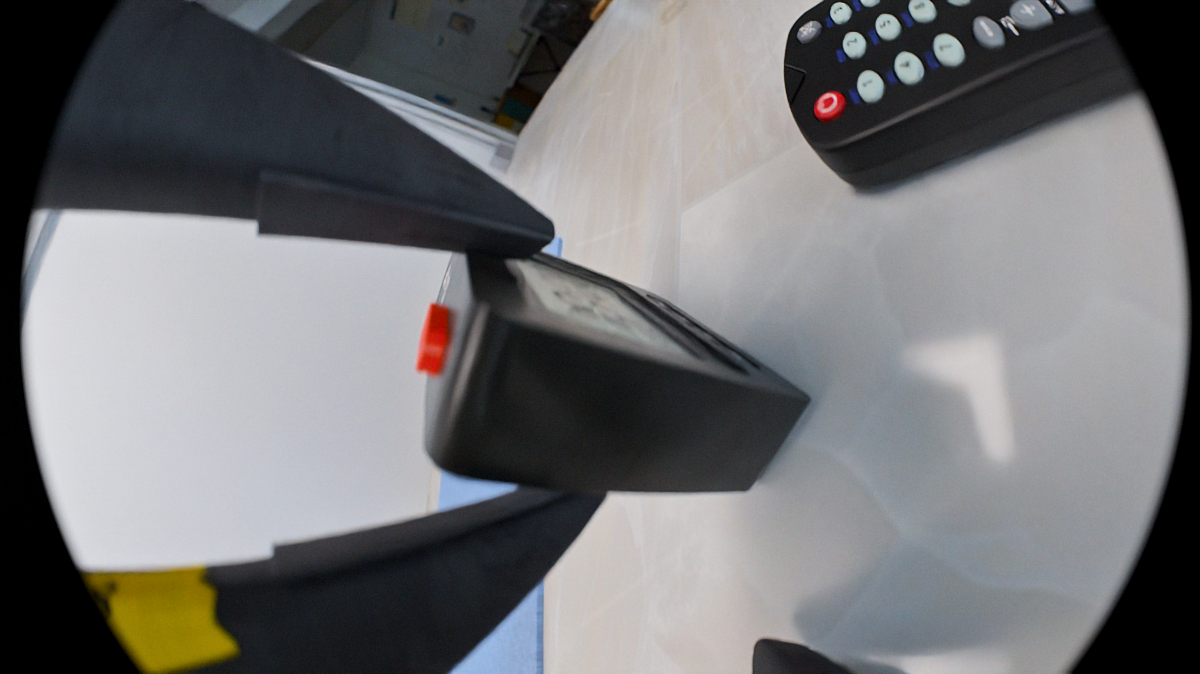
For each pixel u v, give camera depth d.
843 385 0.077
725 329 0.115
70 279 0.209
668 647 0.090
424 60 3.439
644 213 0.180
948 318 0.058
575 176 0.293
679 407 0.061
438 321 0.062
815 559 0.067
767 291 0.104
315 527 0.406
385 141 0.051
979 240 0.054
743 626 0.074
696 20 0.191
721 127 0.143
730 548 0.088
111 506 0.203
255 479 0.374
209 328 0.377
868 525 0.061
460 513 0.051
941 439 0.054
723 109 0.145
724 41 0.158
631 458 0.062
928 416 0.058
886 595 0.051
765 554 0.079
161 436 0.295
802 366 0.088
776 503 0.082
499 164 0.697
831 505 0.070
